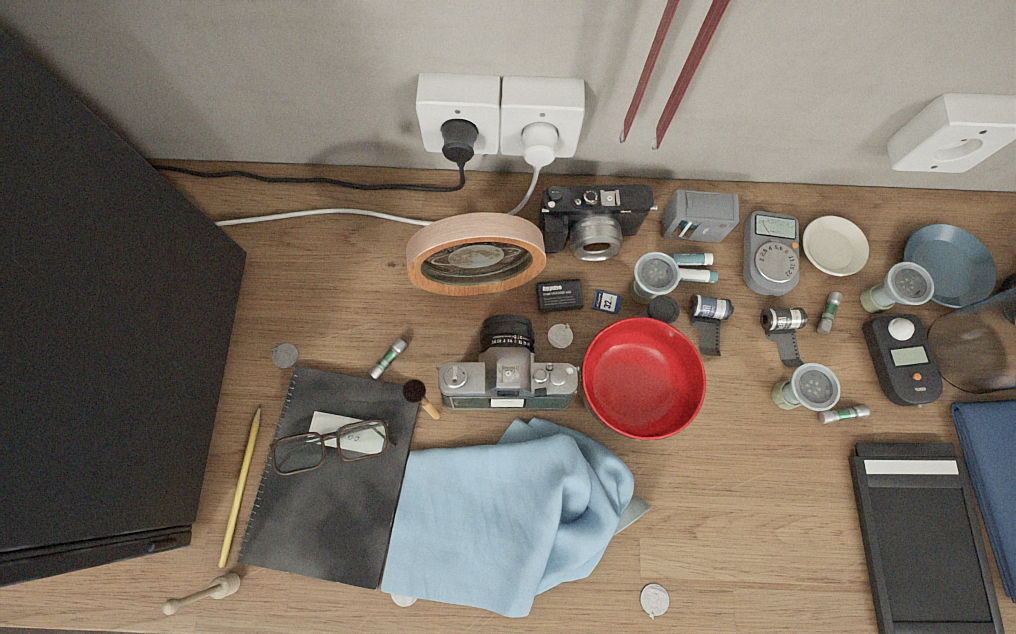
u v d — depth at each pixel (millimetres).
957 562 557
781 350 629
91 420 409
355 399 599
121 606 548
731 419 607
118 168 426
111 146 418
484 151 596
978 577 553
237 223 667
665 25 395
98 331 412
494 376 525
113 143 420
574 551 547
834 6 442
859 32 466
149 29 495
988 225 679
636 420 595
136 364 457
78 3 470
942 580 552
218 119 619
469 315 640
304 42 502
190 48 515
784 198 688
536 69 523
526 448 566
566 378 542
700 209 618
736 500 582
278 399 610
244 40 503
